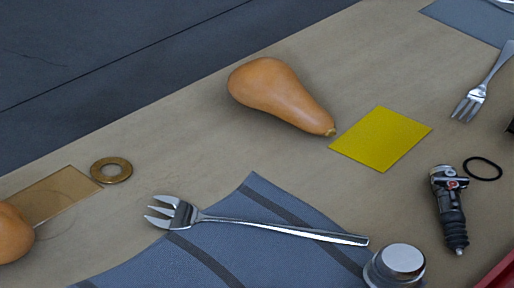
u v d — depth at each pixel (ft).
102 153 2.471
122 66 6.666
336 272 2.193
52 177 2.392
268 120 2.609
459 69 2.838
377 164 2.486
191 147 2.506
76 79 6.525
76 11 7.171
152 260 2.194
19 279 2.132
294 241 2.262
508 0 3.152
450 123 2.638
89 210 2.309
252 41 6.982
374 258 2.121
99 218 2.290
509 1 3.129
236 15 7.238
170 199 2.328
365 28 2.983
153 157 2.469
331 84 2.749
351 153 2.515
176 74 6.626
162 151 2.488
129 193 2.362
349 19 3.018
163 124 2.573
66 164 2.432
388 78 2.786
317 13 7.316
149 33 6.995
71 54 6.745
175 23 7.113
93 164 2.421
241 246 2.241
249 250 2.233
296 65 2.813
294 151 2.515
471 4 3.122
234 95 2.544
